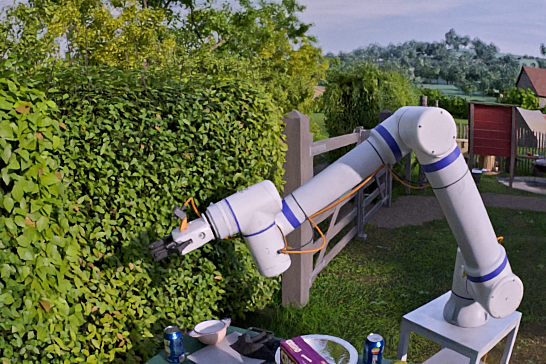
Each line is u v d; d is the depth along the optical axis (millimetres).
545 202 5516
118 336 1467
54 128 1277
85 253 1383
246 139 2118
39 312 1163
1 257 1027
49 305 1160
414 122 1059
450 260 3532
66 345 1266
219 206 1111
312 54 19064
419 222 4783
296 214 1265
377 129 1239
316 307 2835
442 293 2895
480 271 1160
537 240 3845
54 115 1280
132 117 1770
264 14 26901
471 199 1102
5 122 1009
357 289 3088
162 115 1833
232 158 2000
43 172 1137
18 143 1182
